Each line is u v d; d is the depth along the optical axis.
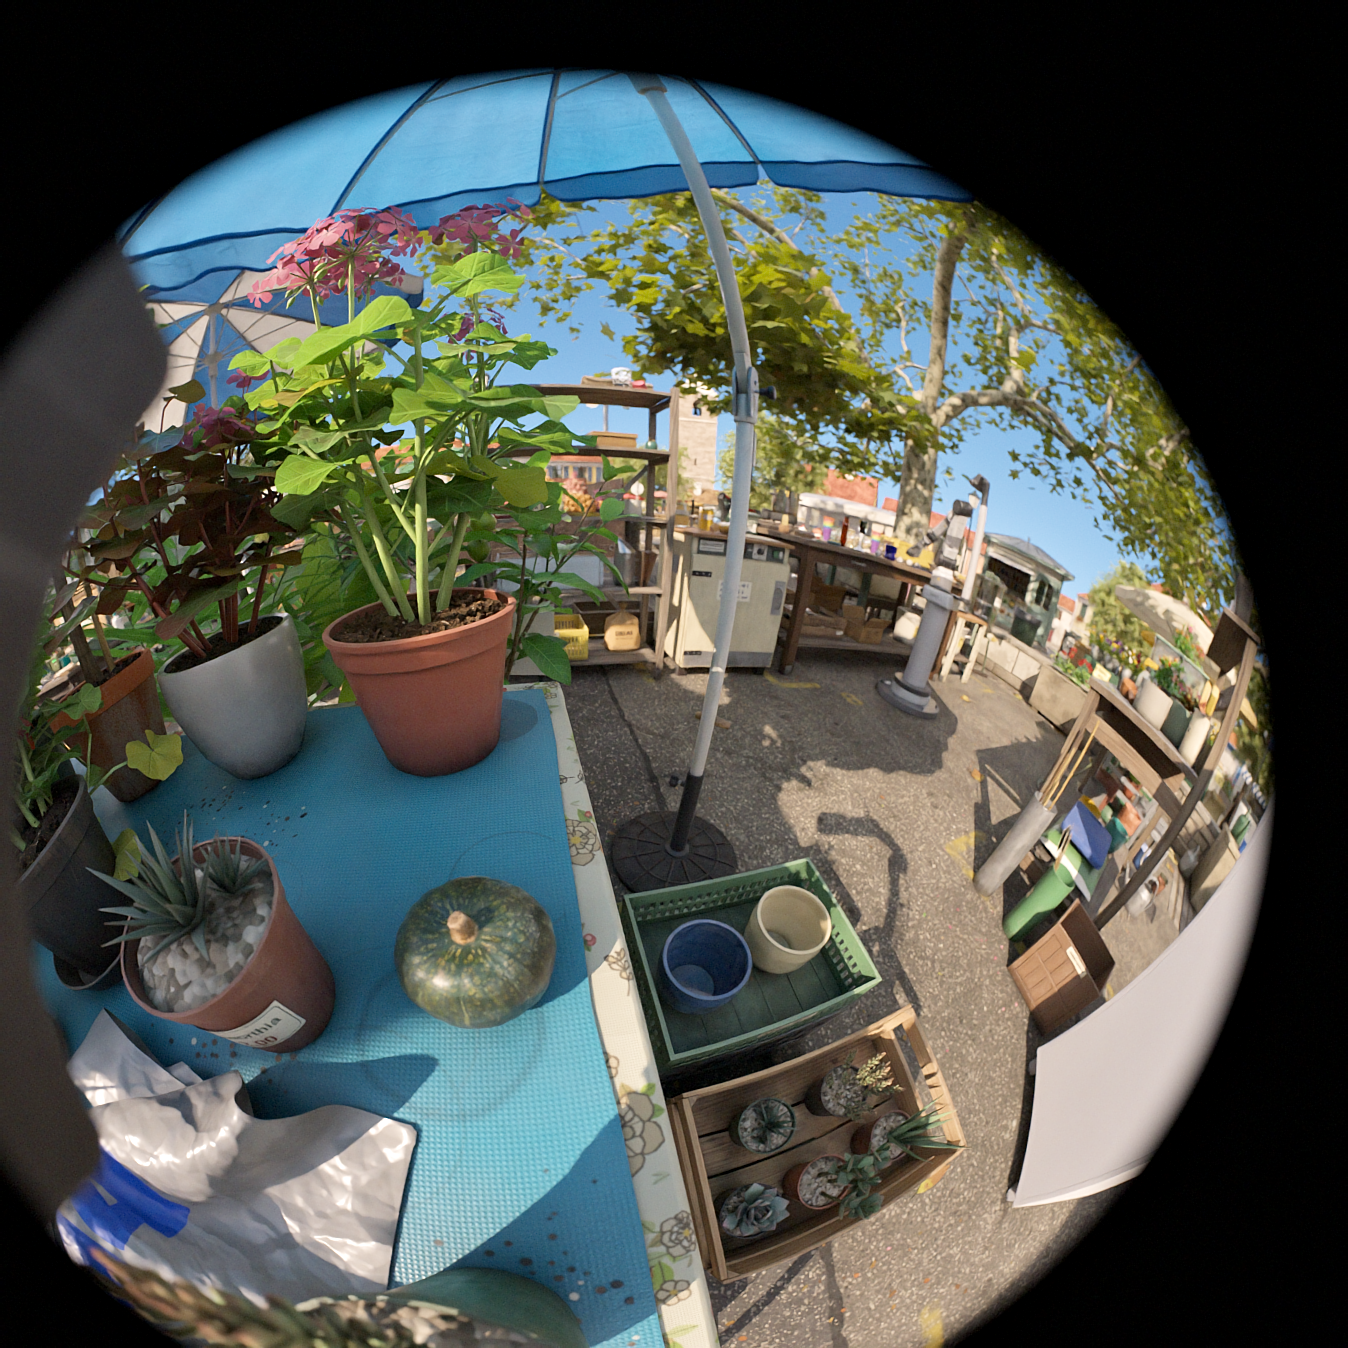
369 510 0.199
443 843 0.252
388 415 0.138
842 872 1.072
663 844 1.159
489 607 0.282
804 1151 0.355
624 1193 0.095
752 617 1.961
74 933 0.100
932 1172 0.185
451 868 0.236
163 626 0.177
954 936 0.805
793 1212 0.269
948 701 2.123
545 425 0.217
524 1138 0.116
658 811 1.292
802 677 2.244
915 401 1.395
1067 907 0.559
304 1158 0.089
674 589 2.032
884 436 2.425
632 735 1.697
